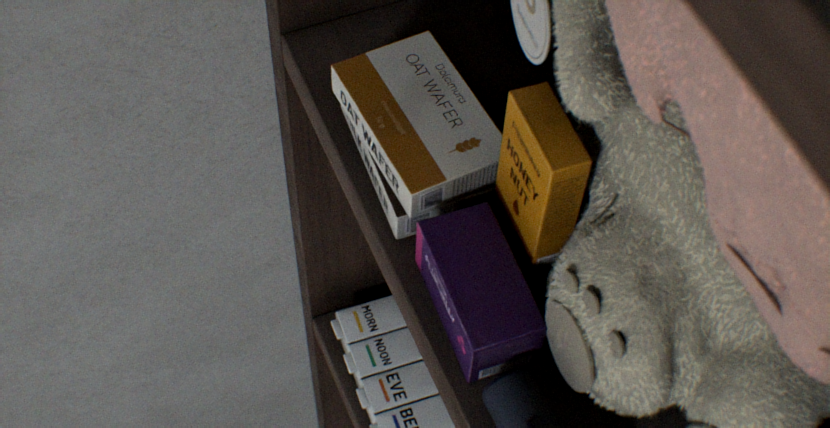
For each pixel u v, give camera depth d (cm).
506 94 70.1
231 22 76.5
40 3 68.0
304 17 72.5
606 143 53.3
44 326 97.0
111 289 96.6
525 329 56.1
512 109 55.0
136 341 105.3
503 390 55.6
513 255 58.6
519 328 56.1
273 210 96.9
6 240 85.3
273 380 123.4
